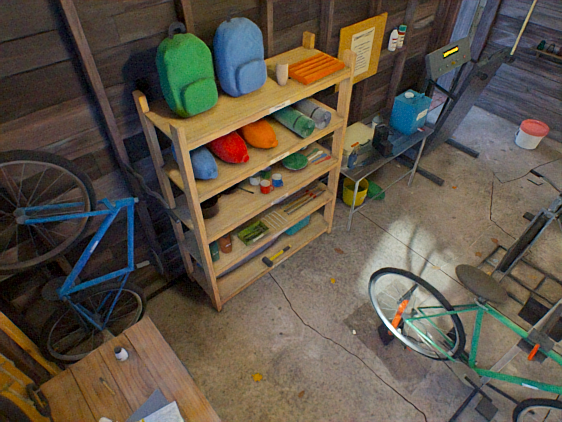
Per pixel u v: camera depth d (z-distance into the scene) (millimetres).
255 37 2154
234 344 3085
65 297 2181
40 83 1951
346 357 3020
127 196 2707
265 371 2938
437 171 4627
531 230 3202
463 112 4389
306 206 3397
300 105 2841
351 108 4023
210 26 2413
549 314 2043
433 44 4298
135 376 2021
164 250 3277
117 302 3243
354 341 3113
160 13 2162
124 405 1921
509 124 5359
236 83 2233
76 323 3055
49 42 1880
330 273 3576
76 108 2138
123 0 1997
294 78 2518
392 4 3521
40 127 2067
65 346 2986
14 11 1724
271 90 2421
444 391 2849
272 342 3100
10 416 1277
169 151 2737
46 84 1972
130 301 3268
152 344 2144
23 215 1767
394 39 3718
